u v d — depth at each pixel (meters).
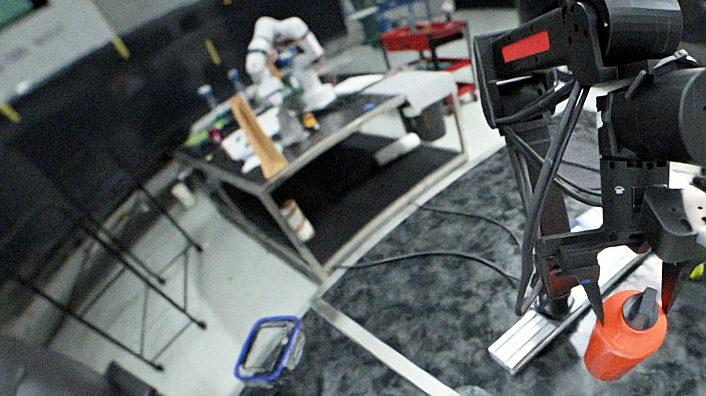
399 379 0.611
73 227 1.220
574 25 0.159
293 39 2.130
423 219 0.794
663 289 0.340
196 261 1.908
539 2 2.212
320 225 1.519
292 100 1.377
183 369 1.496
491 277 0.712
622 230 0.256
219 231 2.052
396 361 0.626
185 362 1.517
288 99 1.402
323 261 1.403
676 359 0.643
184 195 2.139
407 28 2.121
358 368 0.618
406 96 1.206
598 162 0.897
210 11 1.216
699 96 0.147
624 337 0.336
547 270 0.404
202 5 1.116
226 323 1.637
